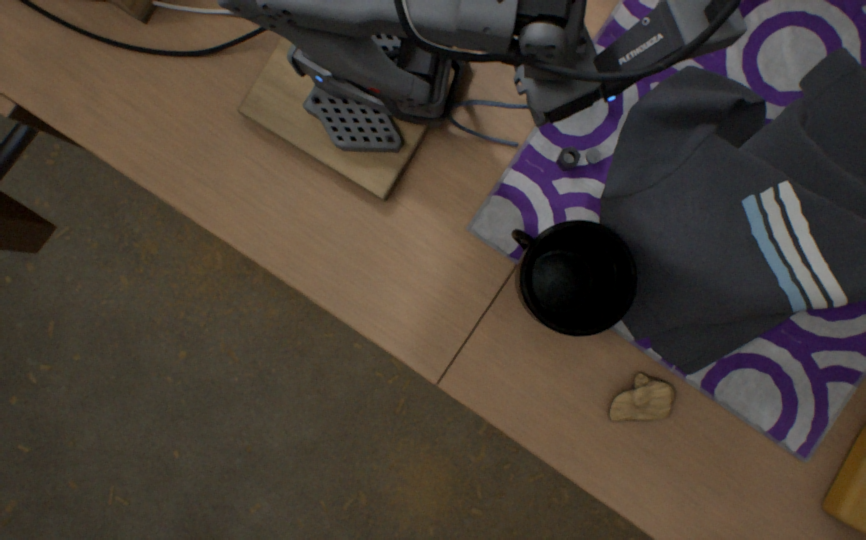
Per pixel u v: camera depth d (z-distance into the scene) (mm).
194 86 555
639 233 546
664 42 342
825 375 543
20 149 661
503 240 548
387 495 1389
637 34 351
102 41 552
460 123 554
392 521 1387
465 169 552
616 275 476
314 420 1396
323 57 368
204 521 1387
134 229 1413
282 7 308
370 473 1391
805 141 513
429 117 458
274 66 537
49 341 1403
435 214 550
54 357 1401
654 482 541
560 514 1388
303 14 311
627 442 542
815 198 511
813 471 542
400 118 468
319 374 1400
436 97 433
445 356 545
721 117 531
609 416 539
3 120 1422
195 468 1392
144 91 554
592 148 551
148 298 1407
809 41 556
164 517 1387
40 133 1419
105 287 1407
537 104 380
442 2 308
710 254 525
